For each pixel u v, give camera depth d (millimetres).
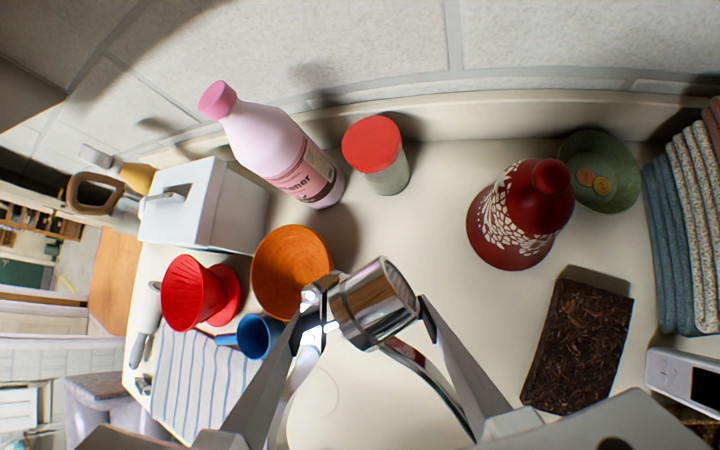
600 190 230
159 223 318
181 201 301
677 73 140
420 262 299
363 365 285
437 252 295
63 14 161
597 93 196
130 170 357
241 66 265
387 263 123
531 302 238
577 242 234
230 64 262
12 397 781
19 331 1539
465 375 67
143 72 269
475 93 251
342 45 228
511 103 237
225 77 284
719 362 83
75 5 155
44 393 1001
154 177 365
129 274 2100
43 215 2644
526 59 198
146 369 427
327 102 320
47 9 149
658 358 146
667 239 170
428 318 107
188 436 331
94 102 330
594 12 131
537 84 224
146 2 173
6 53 188
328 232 358
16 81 216
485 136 304
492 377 229
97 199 1445
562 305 208
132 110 358
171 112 364
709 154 115
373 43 222
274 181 274
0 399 710
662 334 163
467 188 304
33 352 1015
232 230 338
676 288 150
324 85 289
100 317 2185
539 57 191
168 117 379
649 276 187
